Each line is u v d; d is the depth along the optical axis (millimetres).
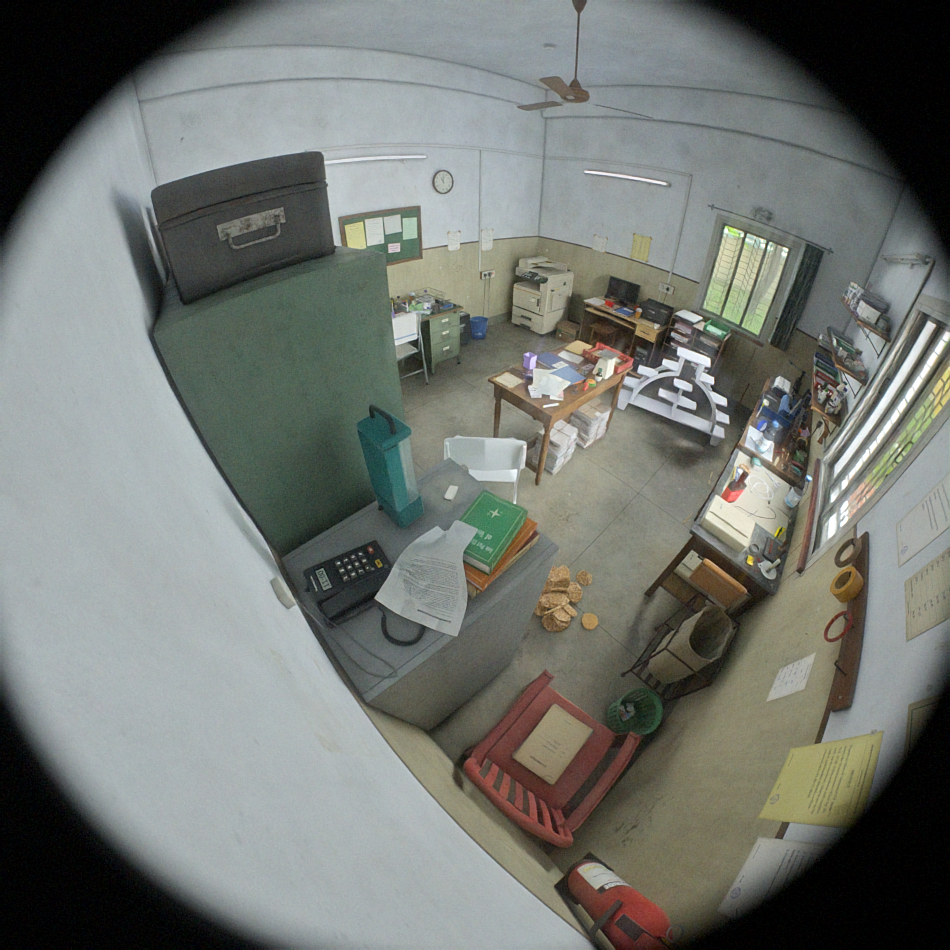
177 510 290
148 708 95
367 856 150
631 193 3280
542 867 624
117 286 301
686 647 1335
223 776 108
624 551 2388
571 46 1652
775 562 1325
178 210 412
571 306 4966
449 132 2838
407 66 2015
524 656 1884
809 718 514
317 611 721
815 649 700
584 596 2152
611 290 4073
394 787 347
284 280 555
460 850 311
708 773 725
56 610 72
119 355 262
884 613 477
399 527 962
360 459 960
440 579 834
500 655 1386
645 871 515
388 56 1851
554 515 2632
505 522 844
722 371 3640
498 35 1582
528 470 2970
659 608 2053
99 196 250
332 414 814
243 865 69
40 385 105
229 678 196
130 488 197
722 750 769
